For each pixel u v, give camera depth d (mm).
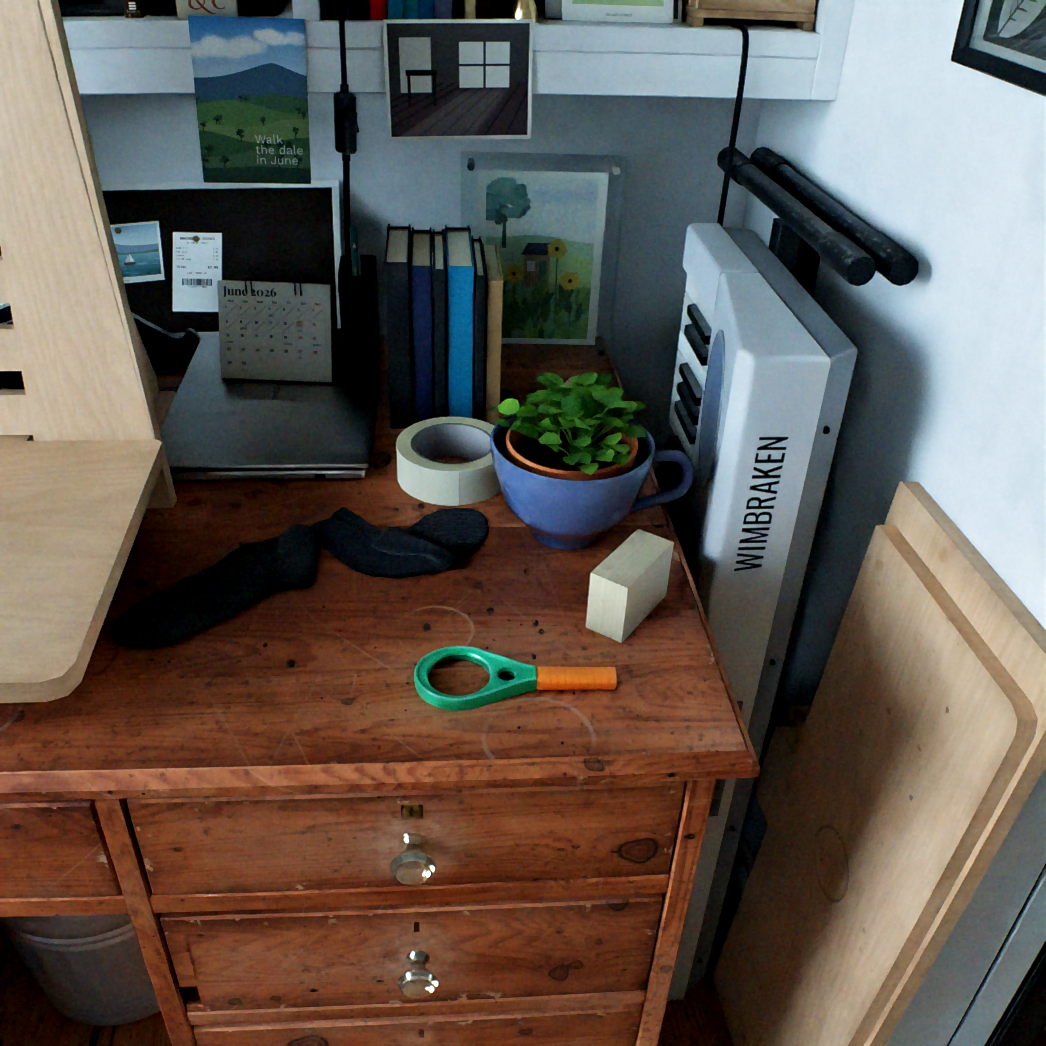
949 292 897
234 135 1026
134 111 1206
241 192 1263
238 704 738
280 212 1269
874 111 1011
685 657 800
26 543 758
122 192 1243
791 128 1216
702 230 1094
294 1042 912
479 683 767
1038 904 988
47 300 831
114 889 770
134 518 797
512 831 766
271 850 757
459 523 939
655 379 1514
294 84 1007
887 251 920
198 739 707
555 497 840
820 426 876
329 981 860
